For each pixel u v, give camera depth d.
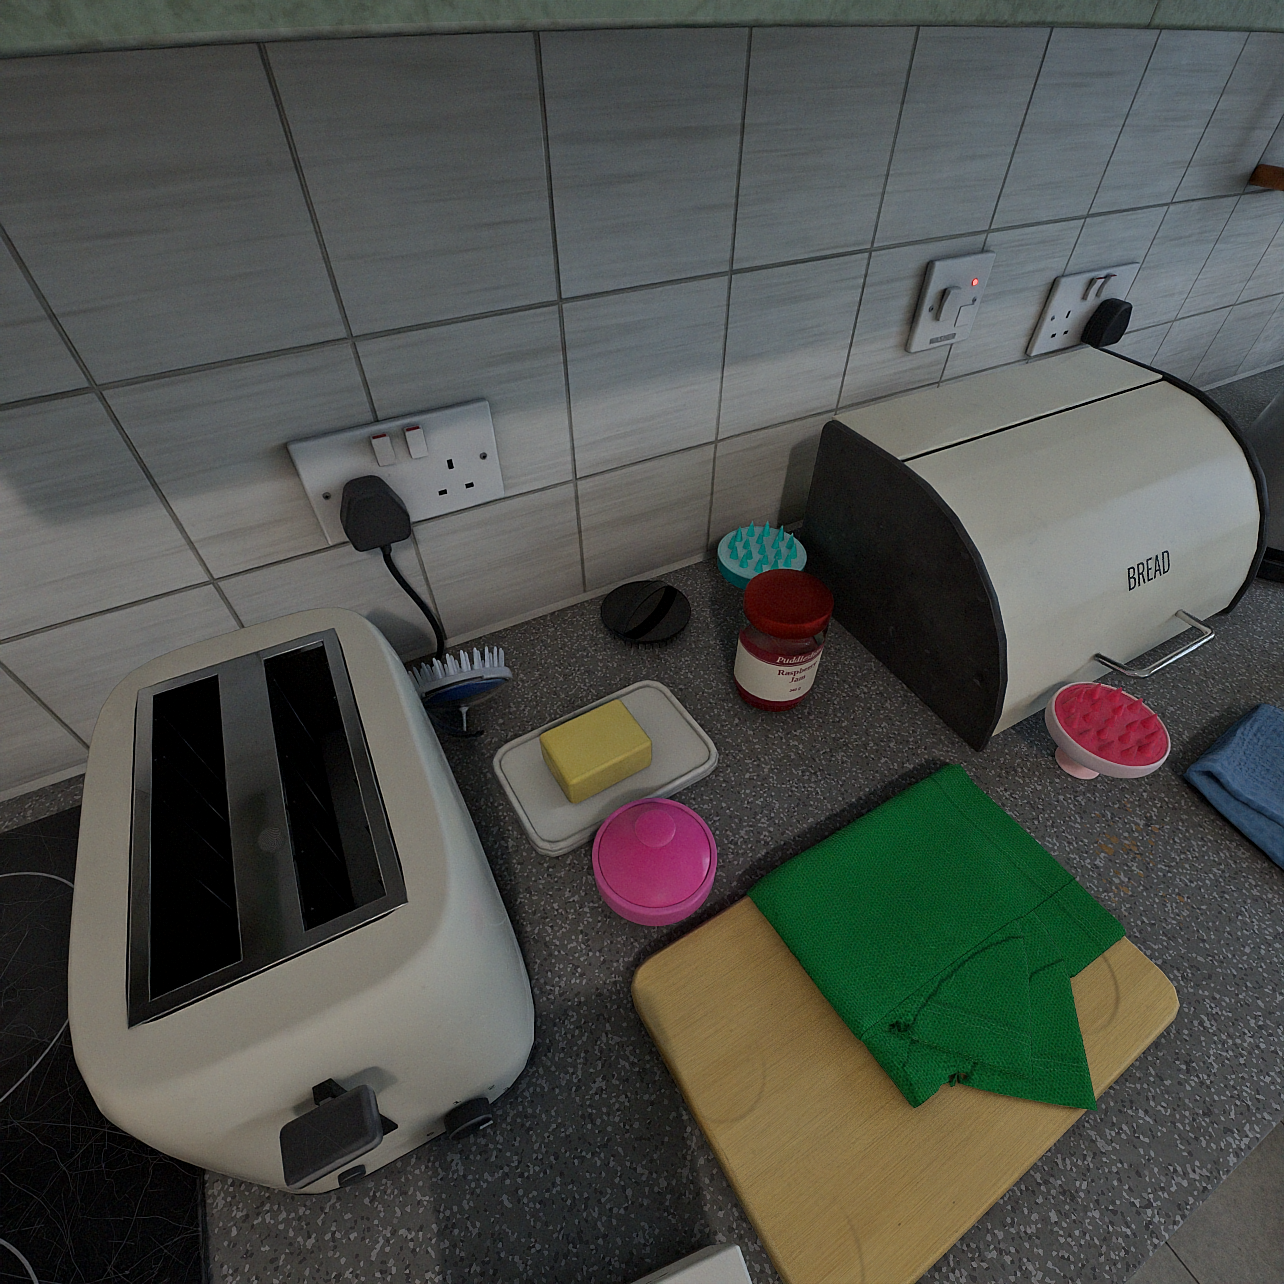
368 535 0.478
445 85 0.360
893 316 0.627
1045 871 0.441
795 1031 0.378
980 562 0.474
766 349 0.583
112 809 0.290
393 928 0.253
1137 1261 0.317
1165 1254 0.964
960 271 0.618
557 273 0.456
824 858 0.439
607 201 0.440
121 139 0.314
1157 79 0.589
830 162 0.496
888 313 0.622
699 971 0.402
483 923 0.284
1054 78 0.538
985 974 0.393
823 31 0.433
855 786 0.516
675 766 0.522
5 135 0.295
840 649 0.623
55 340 0.351
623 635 0.615
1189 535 0.561
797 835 0.487
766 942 0.414
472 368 0.471
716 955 0.409
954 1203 0.322
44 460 0.384
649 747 0.500
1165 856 0.471
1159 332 0.866
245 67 0.318
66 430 0.380
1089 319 0.760
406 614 0.585
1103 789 0.512
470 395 0.483
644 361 0.533
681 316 0.522
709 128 0.440
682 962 0.406
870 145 0.502
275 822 0.285
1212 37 0.586
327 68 0.333
